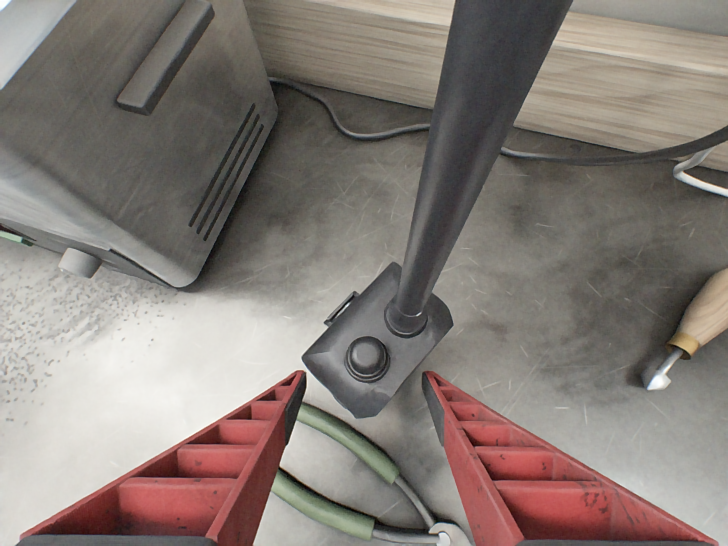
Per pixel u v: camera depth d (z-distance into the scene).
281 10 0.314
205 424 0.268
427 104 0.357
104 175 0.187
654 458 0.249
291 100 0.376
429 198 0.059
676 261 0.298
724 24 0.262
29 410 0.277
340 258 0.311
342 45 0.327
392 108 0.367
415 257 0.082
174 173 0.235
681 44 0.263
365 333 0.148
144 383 0.281
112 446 0.266
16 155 0.147
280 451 0.121
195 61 0.226
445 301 0.294
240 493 0.083
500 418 0.120
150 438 0.267
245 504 0.086
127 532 0.087
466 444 0.103
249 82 0.288
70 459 0.264
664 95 0.280
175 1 0.199
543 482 0.086
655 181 0.325
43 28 0.145
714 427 0.254
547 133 0.345
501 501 0.079
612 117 0.310
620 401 0.262
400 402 0.268
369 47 0.320
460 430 0.112
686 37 0.265
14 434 0.271
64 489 0.257
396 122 0.361
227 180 0.296
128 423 0.271
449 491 0.247
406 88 0.348
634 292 0.290
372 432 0.262
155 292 0.307
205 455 0.101
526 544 0.068
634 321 0.282
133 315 0.301
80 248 0.244
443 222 0.064
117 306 0.304
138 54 0.186
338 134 0.358
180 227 0.255
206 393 0.276
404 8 0.288
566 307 0.288
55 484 0.258
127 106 0.181
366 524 0.232
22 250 0.327
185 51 0.195
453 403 0.132
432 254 0.077
